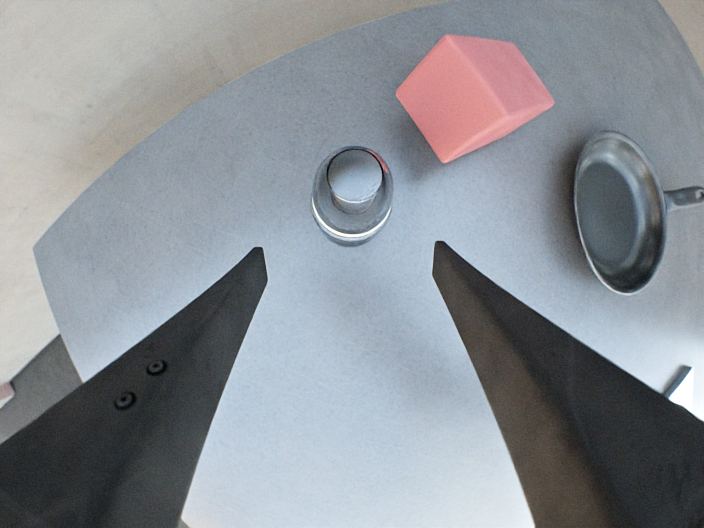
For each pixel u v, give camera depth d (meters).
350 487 0.306
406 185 0.292
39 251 0.282
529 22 0.285
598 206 0.293
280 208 0.290
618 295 0.305
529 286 0.300
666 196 0.264
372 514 0.309
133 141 0.421
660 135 0.297
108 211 0.284
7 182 0.253
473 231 0.296
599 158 0.289
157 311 0.291
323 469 0.304
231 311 0.074
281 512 0.306
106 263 0.286
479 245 0.296
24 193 0.304
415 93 0.215
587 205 0.293
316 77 0.284
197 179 0.286
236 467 0.301
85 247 0.284
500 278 0.298
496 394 0.056
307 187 0.289
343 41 0.283
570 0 0.284
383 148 0.290
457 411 0.304
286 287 0.293
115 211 0.284
